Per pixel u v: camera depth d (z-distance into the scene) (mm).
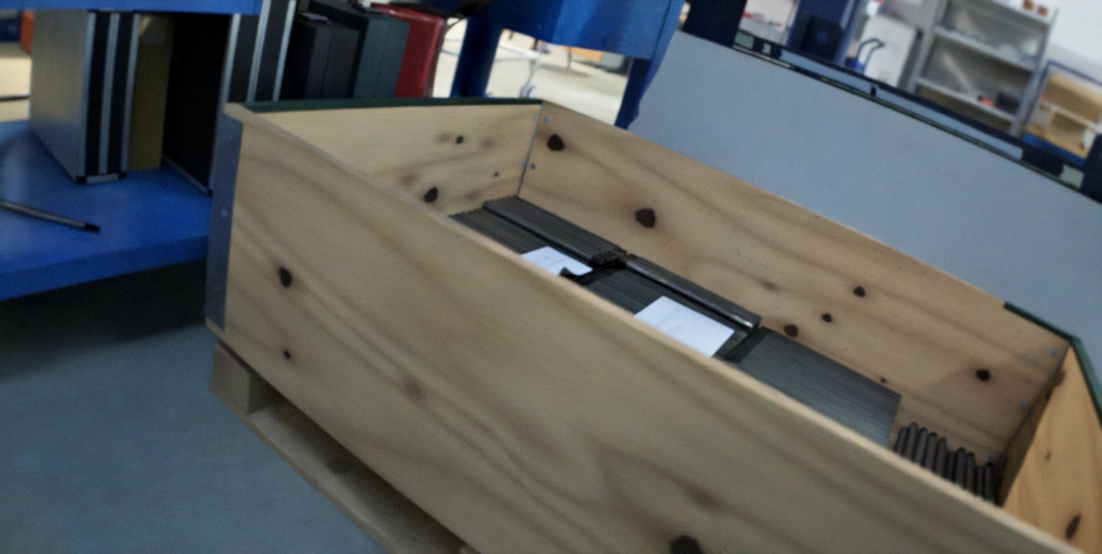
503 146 1451
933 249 1328
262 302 910
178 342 1144
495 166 1460
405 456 808
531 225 1423
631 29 1798
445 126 1268
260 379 1001
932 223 1333
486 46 2377
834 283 1239
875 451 513
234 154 881
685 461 604
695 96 1603
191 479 879
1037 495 825
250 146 860
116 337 1095
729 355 1201
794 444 545
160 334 1146
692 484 604
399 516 922
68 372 973
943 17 5306
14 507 711
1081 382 869
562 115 1480
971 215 1296
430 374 754
